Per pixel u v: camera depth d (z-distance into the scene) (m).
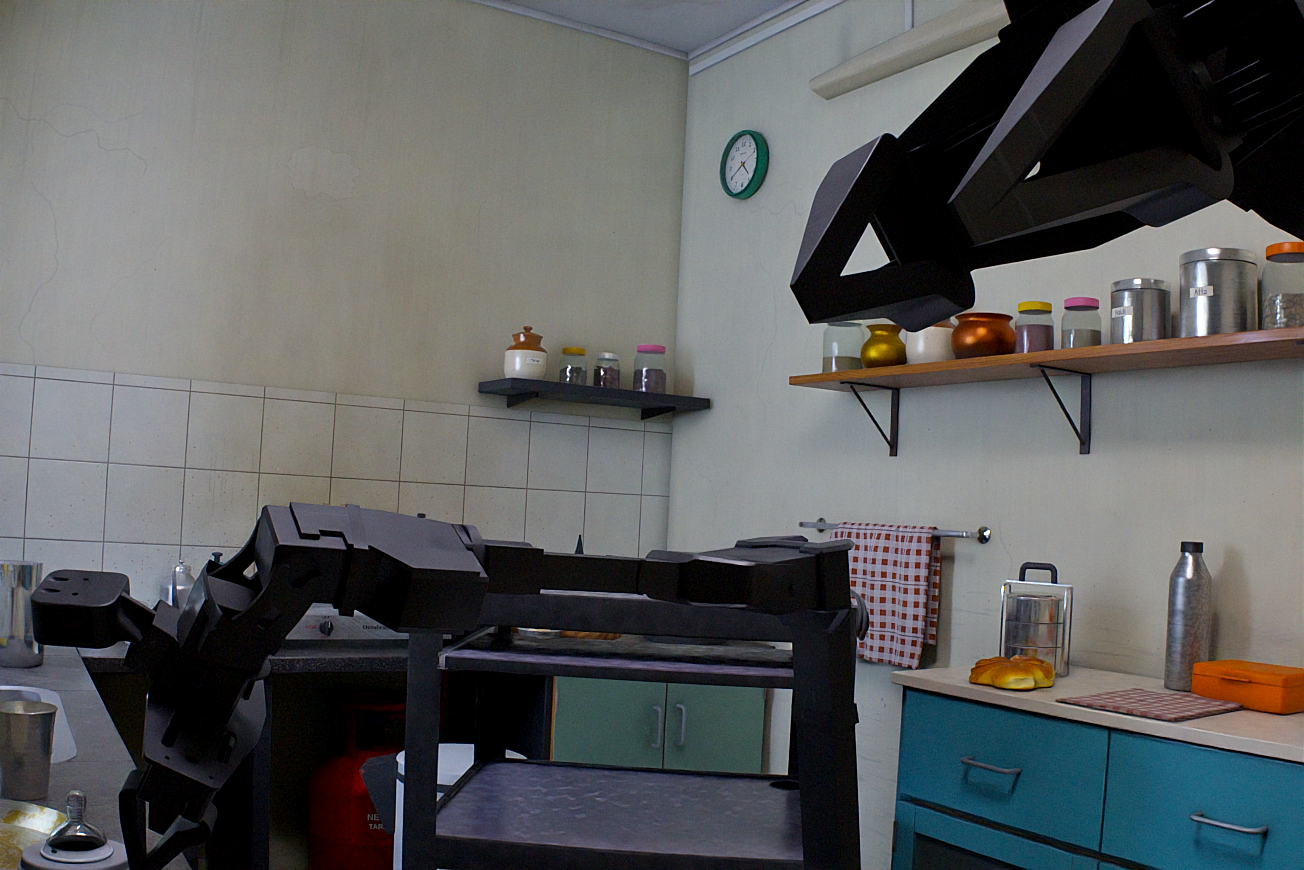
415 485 3.216
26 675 1.921
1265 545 1.959
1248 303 1.907
